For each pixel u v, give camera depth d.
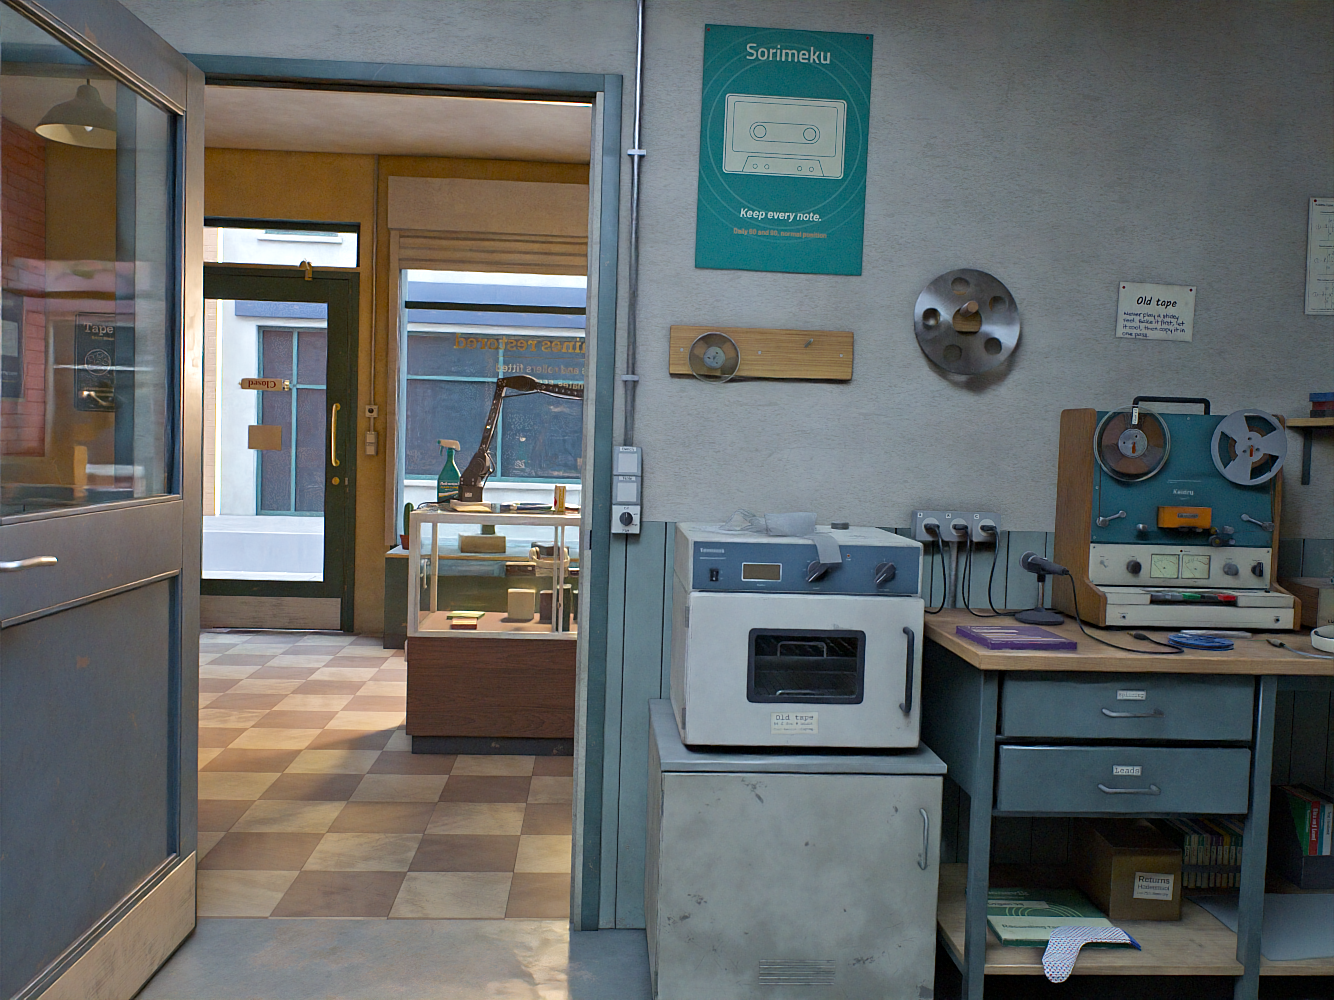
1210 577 2.655
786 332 2.774
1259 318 2.861
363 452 6.794
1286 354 2.871
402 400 6.874
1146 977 2.681
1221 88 2.824
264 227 6.787
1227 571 2.637
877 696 2.333
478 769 4.161
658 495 2.798
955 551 2.823
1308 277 2.858
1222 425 2.614
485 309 6.890
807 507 2.821
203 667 5.743
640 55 2.713
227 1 2.675
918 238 2.801
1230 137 2.832
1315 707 2.927
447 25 2.708
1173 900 2.551
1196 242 2.841
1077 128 2.809
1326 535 2.903
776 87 2.756
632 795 2.835
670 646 2.821
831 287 2.795
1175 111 2.820
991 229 2.810
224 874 3.122
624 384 2.778
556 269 6.697
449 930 2.816
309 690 5.316
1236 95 2.827
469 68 2.705
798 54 2.755
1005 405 2.836
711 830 2.302
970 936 2.303
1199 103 2.823
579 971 2.623
